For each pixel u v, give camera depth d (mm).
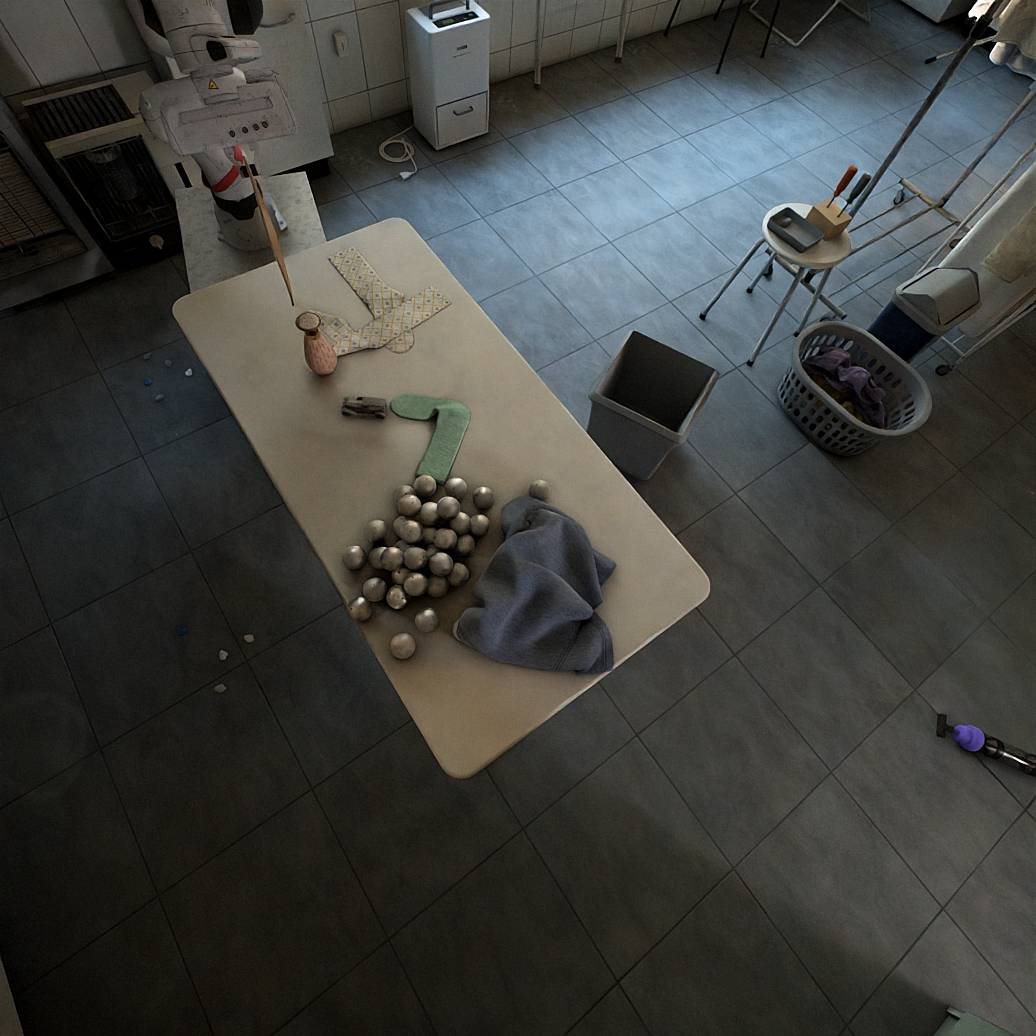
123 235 2145
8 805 1453
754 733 1685
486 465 1147
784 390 2243
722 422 2159
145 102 1202
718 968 1434
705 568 1897
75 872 1406
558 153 2760
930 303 1926
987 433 2246
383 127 2731
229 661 1645
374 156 2636
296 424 1150
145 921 1377
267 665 1649
